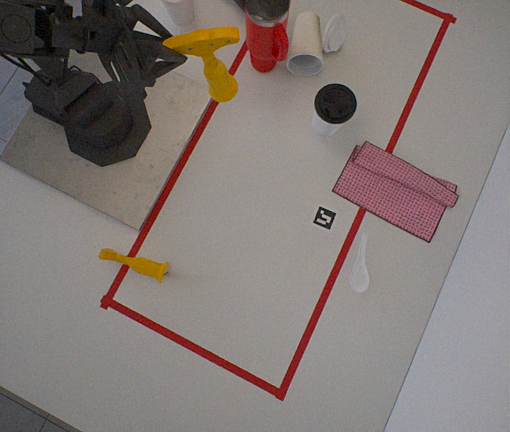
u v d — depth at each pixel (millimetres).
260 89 996
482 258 811
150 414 865
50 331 893
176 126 962
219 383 877
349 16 1032
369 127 981
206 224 937
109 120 878
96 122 877
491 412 591
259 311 904
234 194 950
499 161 938
